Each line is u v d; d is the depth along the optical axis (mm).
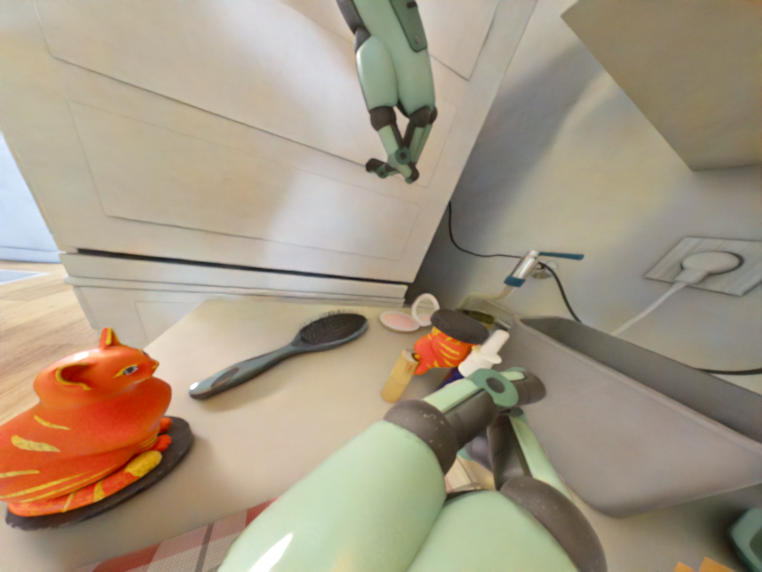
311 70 241
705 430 103
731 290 224
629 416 126
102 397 79
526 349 183
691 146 218
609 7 121
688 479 107
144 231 277
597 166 356
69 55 189
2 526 87
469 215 634
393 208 366
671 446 111
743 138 193
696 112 177
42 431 75
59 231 252
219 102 233
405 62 110
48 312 1150
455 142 338
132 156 235
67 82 197
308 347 229
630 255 304
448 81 289
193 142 244
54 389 71
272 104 247
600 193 347
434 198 381
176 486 109
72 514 88
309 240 351
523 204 473
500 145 559
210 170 262
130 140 228
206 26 203
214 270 331
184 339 215
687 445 107
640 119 315
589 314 338
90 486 92
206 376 178
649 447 118
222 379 164
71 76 196
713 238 239
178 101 224
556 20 461
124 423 88
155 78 211
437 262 756
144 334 354
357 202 341
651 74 154
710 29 121
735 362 221
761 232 218
